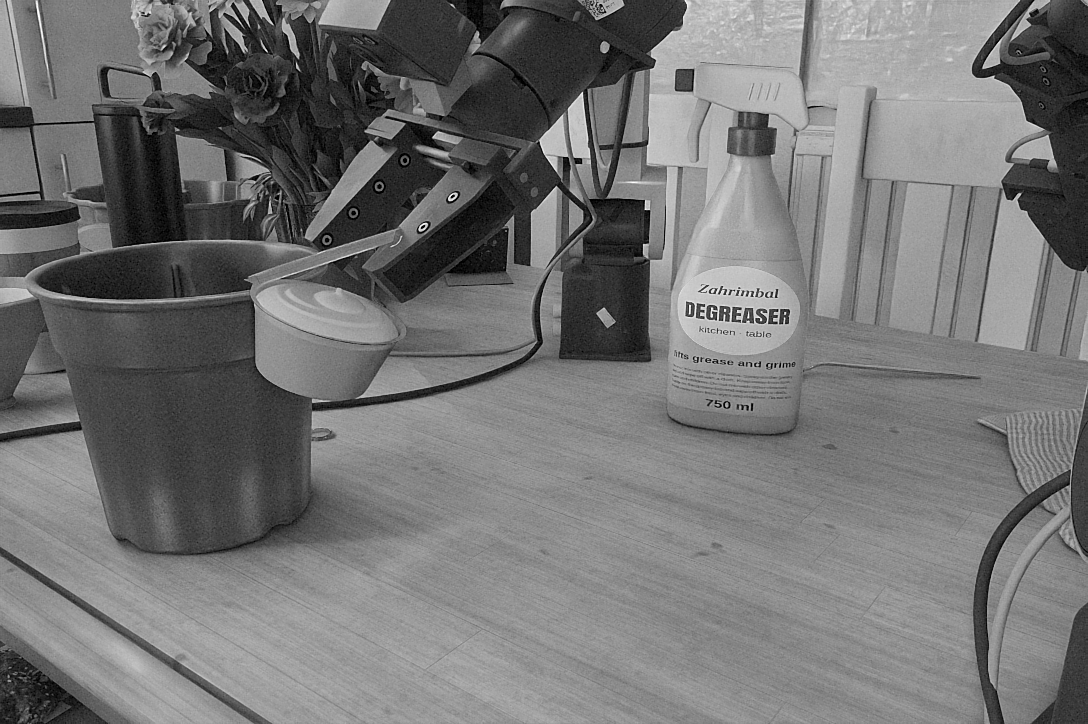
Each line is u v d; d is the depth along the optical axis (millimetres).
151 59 773
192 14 781
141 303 472
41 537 563
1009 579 403
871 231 1495
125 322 480
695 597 504
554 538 564
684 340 718
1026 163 731
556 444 702
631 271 884
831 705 422
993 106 979
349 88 875
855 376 859
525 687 431
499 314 1057
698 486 635
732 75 662
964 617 489
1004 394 816
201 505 530
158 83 917
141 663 452
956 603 502
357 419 747
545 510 599
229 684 432
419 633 471
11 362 742
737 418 719
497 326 1010
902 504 612
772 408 712
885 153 1051
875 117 1048
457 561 538
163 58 764
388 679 436
